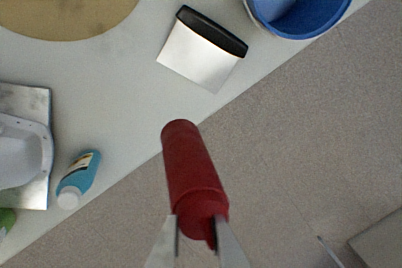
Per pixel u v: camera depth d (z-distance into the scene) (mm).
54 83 660
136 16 639
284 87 1521
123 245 1694
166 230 256
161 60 673
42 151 679
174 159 337
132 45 657
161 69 682
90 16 620
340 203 1808
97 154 702
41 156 678
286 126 1594
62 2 600
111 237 1666
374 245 1787
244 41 687
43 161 689
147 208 1639
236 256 230
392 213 1874
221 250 235
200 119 734
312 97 1560
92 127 703
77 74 661
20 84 645
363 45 1507
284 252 1872
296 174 1700
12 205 723
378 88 1595
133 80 681
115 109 697
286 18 661
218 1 652
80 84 668
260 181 1683
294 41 703
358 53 1517
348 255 1952
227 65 689
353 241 1878
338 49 1496
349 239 1903
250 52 697
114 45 652
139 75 679
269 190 1711
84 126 700
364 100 1607
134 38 653
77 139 708
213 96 719
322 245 1895
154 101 703
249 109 1534
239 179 1661
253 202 1722
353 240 1883
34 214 755
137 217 1649
